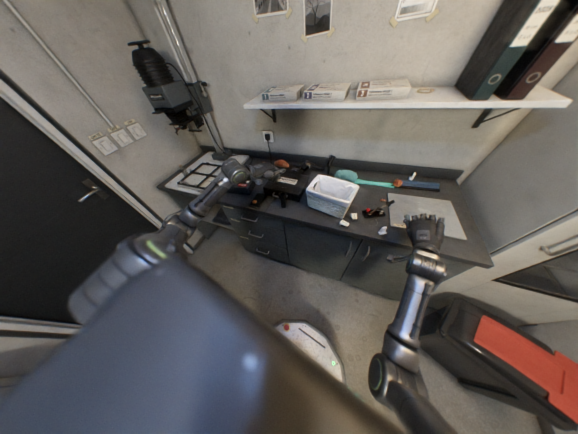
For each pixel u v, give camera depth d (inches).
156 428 3.34
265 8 29.19
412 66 27.83
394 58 27.92
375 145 39.14
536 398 24.94
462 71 26.25
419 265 17.96
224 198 42.65
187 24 35.32
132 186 45.25
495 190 29.25
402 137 35.91
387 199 36.01
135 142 43.63
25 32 26.76
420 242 20.97
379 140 38.03
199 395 3.58
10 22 25.50
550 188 21.62
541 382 24.89
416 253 18.99
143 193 48.18
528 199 23.82
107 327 4.72
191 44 37.88
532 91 22.29
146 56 29.55
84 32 32.10
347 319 49.20
